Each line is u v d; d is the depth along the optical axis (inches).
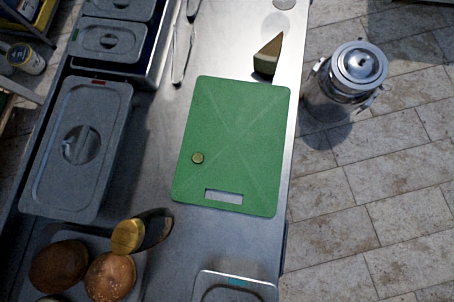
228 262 18.33
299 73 21.92
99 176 17.76
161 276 18.30
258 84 21.32
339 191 53.42
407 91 58.41
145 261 18.50
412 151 54.85
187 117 21.37
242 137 20.20
